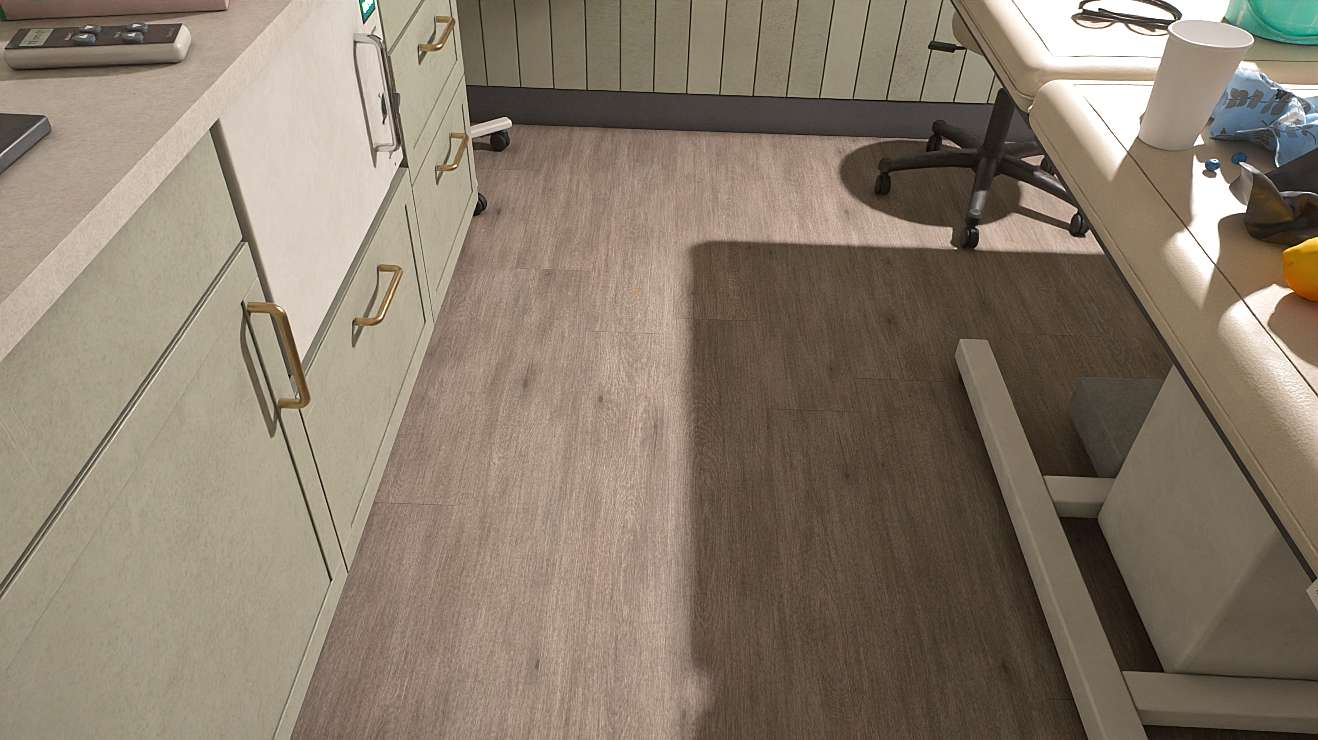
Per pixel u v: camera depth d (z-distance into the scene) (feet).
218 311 3.101
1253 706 4.267
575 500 5.399
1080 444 5.869
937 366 6.422
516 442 5.749
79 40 2.951
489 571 4.998
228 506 3.253
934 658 4.665
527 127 9.059
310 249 3.863
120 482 2.581
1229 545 4.033
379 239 4.798
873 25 8.386
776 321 6.769
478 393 6.086
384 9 4.793
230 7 3.438
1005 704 4.485
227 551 3.260
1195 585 4.271
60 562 2.340
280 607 3.741
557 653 4.628
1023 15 4.955
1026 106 4.610
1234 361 2.837
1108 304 7.036
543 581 4.957
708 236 7.631
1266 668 4.345
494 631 4.715
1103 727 4.158
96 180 2.457
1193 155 3.750
